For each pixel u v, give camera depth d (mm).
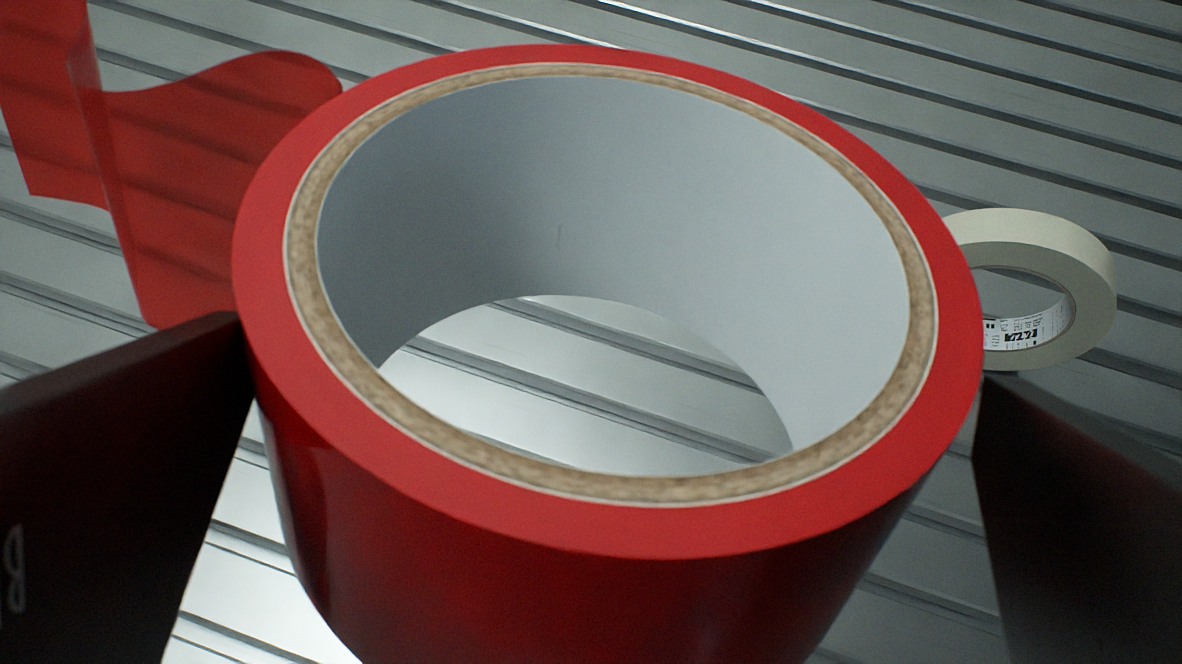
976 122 562
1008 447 100
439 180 138
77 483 74
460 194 143
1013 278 515
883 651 395
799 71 576
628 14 604
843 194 128
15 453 66
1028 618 92
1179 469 75
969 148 552
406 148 128
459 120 133
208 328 98
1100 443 82
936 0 619
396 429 89
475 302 162
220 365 100
